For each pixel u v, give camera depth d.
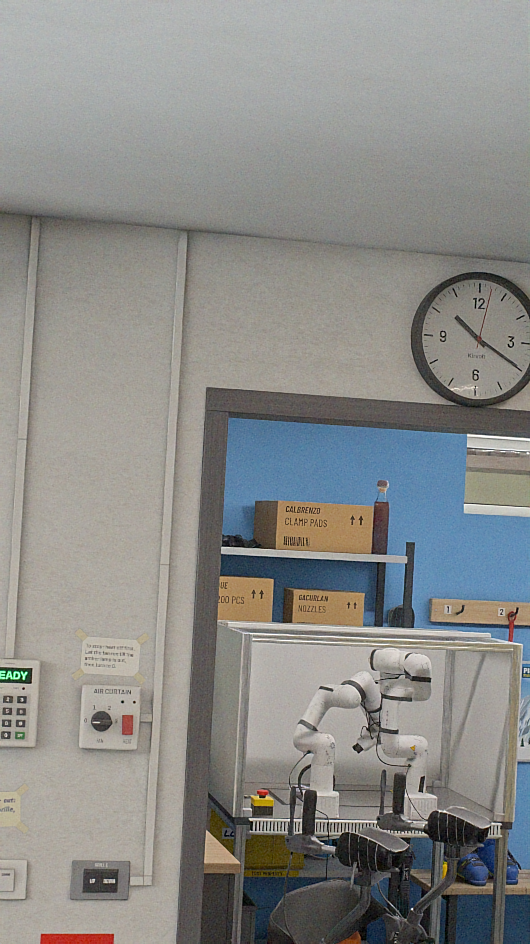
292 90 2.320
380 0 1.912
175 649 3.412
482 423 3.568
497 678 6.051
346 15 1.974
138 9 1.993
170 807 3.400
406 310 3.547
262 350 3.472
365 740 5.970
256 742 6.428
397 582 7.179
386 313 3.537
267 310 3.477
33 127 2.616
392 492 7.185
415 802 5.747
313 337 3.498
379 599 7.109
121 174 2.931
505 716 5.941
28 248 3.366
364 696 5.872
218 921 4.660
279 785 6.374
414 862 7.161
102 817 3.368
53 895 3.340
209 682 3.415
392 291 3.541
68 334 3.379
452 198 2.984
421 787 5.801
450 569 7.236
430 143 2.583
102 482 3.387
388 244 3.479
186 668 3.416
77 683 3.364
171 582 3.414
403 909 6.868
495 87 2.248
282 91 2.328
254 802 5.667
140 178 2.956
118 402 3.399
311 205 3.115
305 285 3.497
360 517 6.787
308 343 3.495
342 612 6.744
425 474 7.222
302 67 2.203
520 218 3.130
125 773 3.381
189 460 3.430
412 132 2.520
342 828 5.647
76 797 3.357
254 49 2.133
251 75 2.255
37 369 3.363
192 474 3.430
